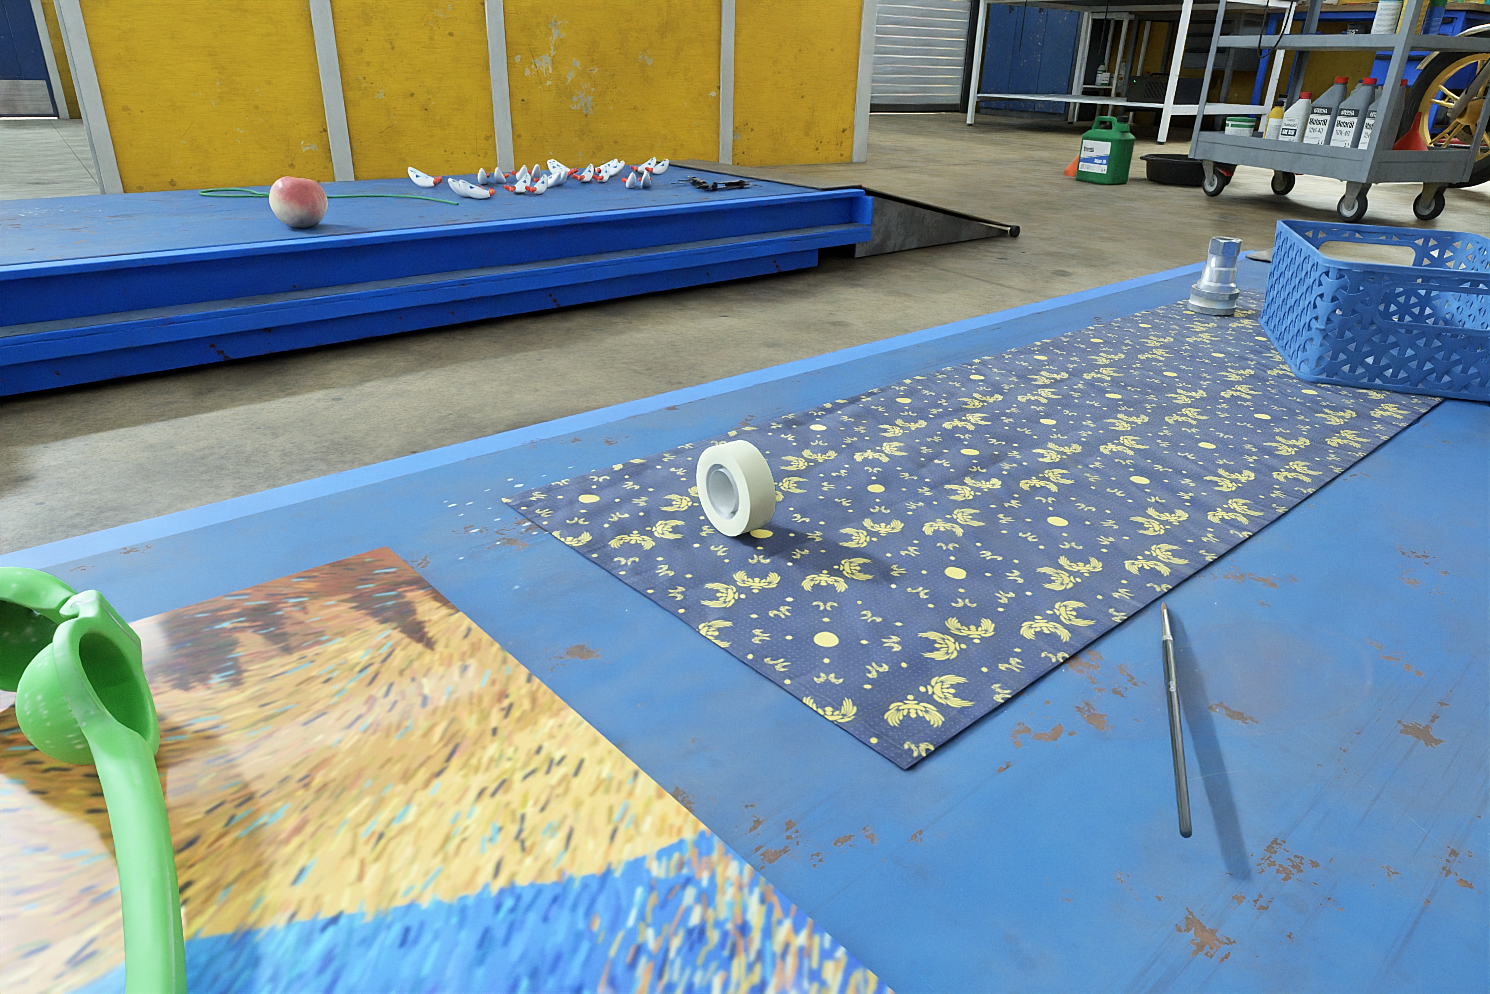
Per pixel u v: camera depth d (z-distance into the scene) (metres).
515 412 1.258
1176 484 0.672
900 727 0.417
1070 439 0.747
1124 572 0.552
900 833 0.363
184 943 0.304
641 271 1.791
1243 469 0.701
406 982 0.294
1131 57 7.741
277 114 3.020
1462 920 0.333
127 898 0.290
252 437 1.151
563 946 0.308
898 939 0.319
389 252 1.523
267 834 0.347
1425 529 0.622
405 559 0.544
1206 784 0.393
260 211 1.632
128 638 0.395
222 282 1.376
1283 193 3.762
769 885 0.333
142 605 0.491
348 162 3.179
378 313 1.503
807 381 0.866
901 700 0.435
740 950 0.308
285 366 1.405
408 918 0.316
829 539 0.578
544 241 1.703
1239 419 0.802
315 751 0.389
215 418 1.204
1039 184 3.873
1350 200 3.111
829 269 2.177
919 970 0.308
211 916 0.314
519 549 0.559
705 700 0.434
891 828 0.365
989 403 0.820
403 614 0.484
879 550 0.568
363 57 3.108
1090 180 3.988
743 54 3.927
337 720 0.407
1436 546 0.599
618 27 3.576
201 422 1.190
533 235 1.684
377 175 3.257
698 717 0.422
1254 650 0.485
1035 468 0.691
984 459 0.703
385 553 0.542
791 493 0.638
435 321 1.571
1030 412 0.802
